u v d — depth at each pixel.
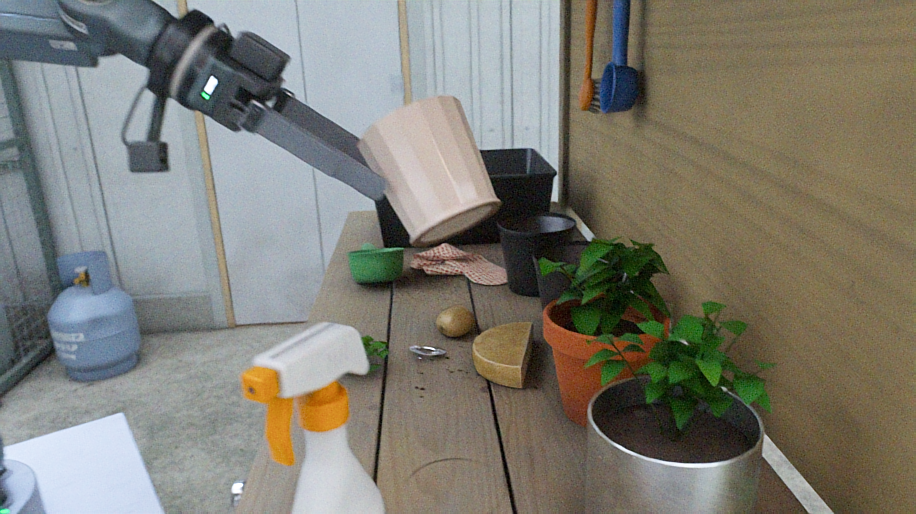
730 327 0.517
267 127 0.474
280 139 0.477
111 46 0.496
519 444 0.696
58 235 2.953
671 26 0.892
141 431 2.332
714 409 0.489
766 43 0.651
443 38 2.794
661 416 0.567
